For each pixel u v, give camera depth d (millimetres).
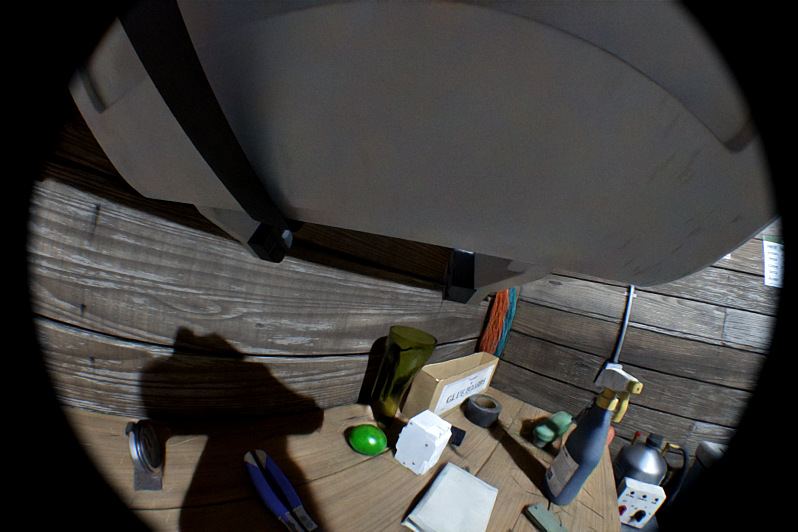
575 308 948
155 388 145
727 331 311
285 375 295
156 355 153
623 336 711
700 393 329
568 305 979
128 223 127
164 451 104
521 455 296
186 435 146
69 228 68
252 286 252
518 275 56
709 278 443
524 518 145
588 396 748
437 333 607
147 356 144
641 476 249
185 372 181
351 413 363
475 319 798
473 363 614
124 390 110
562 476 182
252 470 148
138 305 140
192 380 187
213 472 123
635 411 546
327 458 230
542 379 949
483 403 472
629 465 314
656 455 269
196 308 197
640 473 259
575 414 755
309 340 324
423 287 523
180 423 156
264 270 263
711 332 380
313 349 331
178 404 166
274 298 277
